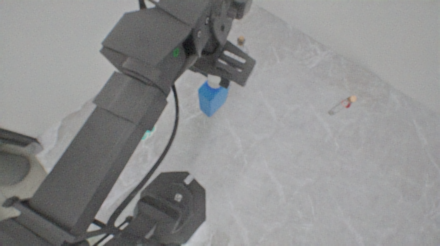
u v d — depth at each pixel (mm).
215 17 175
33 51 443
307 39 779
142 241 164
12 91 465
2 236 112
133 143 145
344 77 707
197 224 503
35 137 595
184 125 622
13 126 522
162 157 211
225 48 283
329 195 545
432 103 642
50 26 435
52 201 123
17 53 423
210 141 602
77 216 120
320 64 729
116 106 136
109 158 131
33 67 464
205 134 611
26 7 385
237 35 782
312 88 686
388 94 681
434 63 564
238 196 540
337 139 611
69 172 128
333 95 676
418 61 587
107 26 534
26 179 1348
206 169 568
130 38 149
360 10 600
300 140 608
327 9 665
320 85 692
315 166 576
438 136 621
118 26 153
